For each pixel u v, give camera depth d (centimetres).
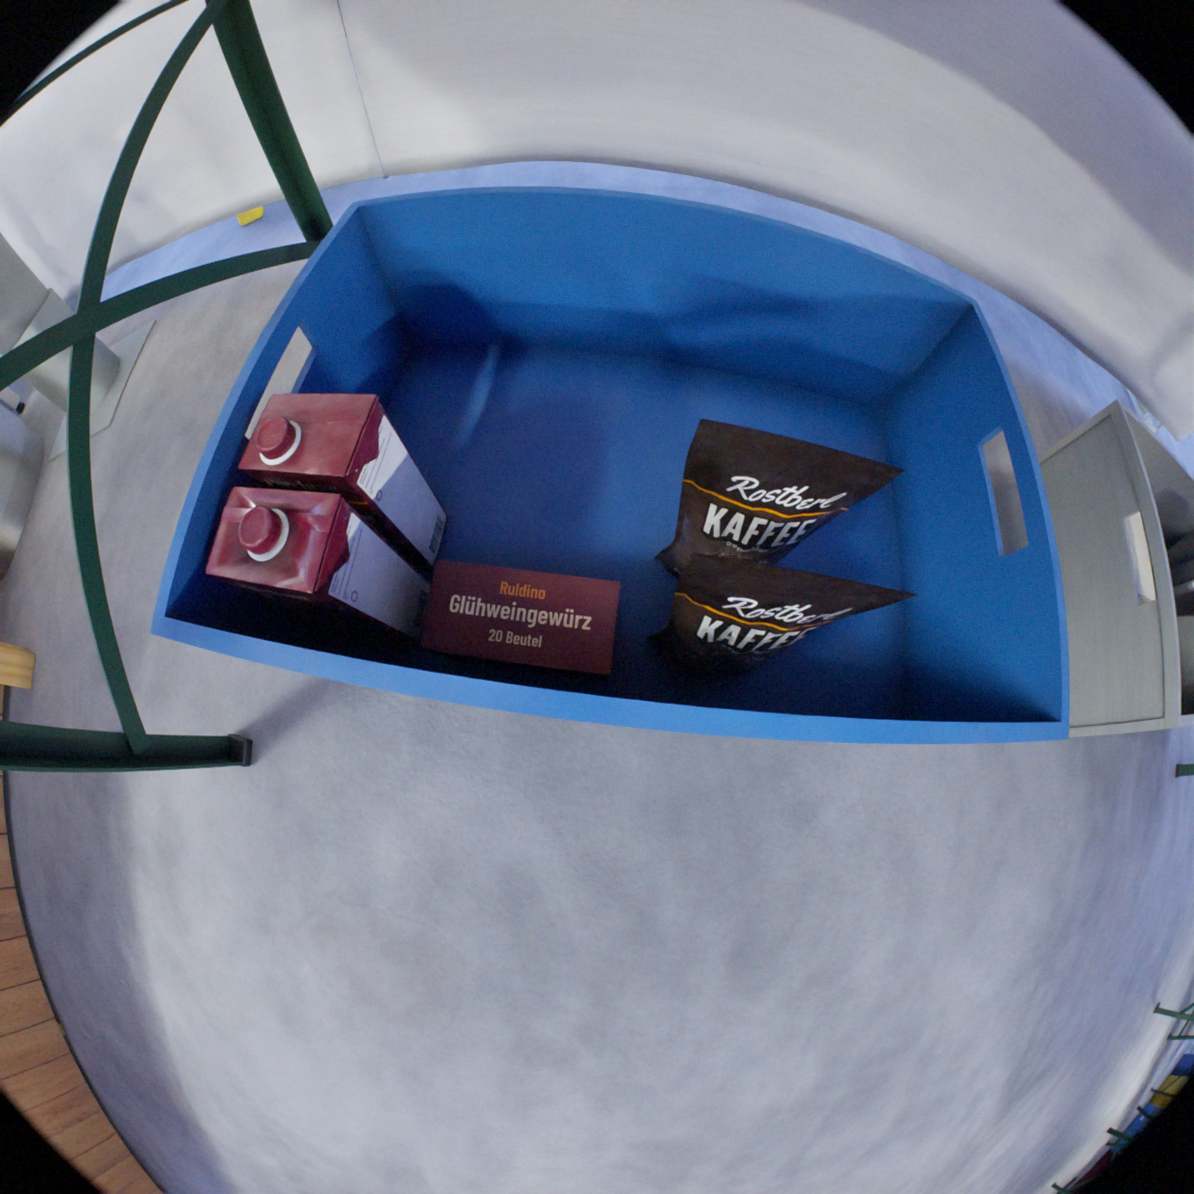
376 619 31.5
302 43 20.3
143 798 37.5
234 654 20.6
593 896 38.2
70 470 16.9
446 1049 33.3
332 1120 28.3
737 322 41.5
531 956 36.6
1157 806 37.7
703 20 22.7
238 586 25.1
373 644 41.5
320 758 40.2
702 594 26.3
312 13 15.7
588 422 47.1
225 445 24.3
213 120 27.1
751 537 31.9
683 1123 30.9
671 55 28.8
